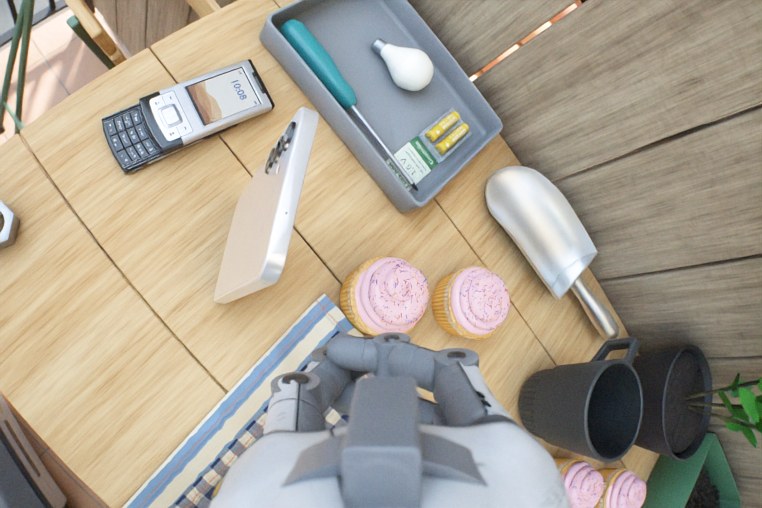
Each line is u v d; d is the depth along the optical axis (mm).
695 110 306
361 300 327
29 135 269
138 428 278
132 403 279
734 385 350
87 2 993
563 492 100
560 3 328
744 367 415
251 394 315
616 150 384
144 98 296
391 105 405
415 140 409
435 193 379
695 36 269
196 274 313
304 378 178
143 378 285
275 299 336
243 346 320
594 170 417
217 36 344
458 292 363
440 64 428
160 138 299
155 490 272
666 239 403
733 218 335
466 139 438
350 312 340
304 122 187
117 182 296
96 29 328
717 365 445
